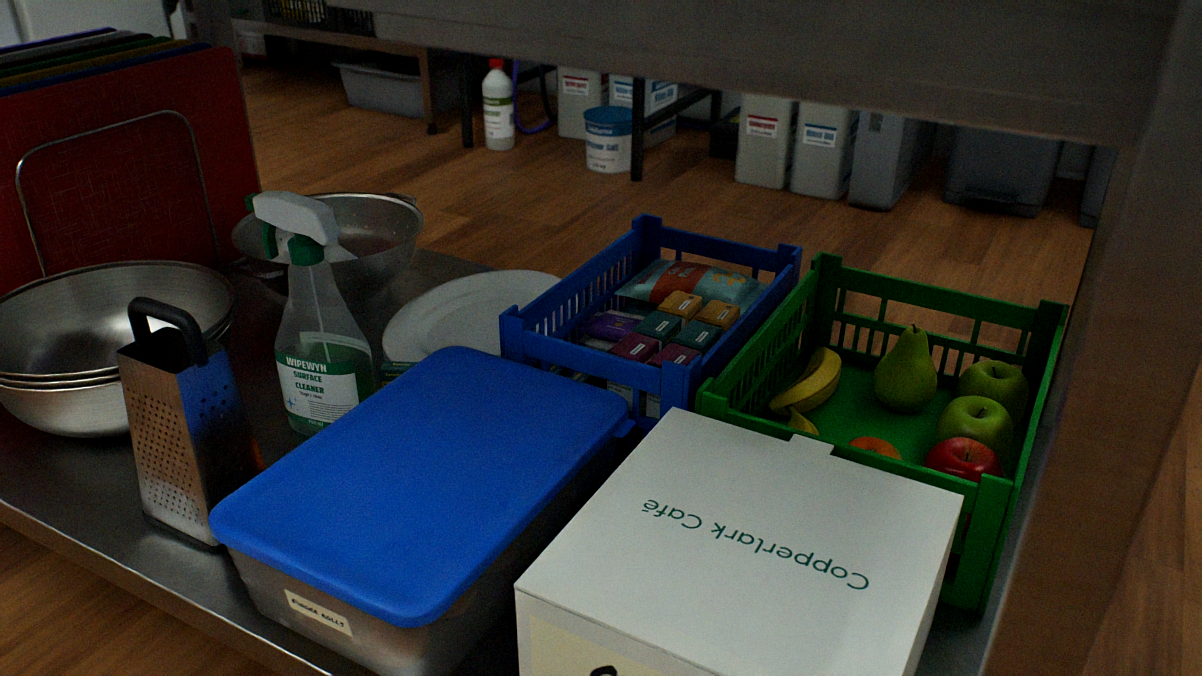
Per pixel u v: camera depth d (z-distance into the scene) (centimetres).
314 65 351.9
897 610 63.0
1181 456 142.7
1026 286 193.4
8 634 110.2
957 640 78.2
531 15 48.6
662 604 63.3
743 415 83.9
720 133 258.1
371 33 273.6
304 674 76.5
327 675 74.7
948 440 90.9
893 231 218.0
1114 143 39.2
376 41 273.6
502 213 225.6
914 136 235.4
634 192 238.6
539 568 66.3
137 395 82.7
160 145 122.3
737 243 117.1
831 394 108.1
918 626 61.9
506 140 265.4
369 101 299.0
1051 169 218.7
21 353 104.6
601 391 91.9
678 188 241.4
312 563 70.7
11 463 98.1
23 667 106.0
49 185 110.7
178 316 78.8
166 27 360.6
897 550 68.2
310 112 298.1
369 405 89.4
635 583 65.0
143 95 118.4
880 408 107.4
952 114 41.9
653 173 251.2
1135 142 38.8
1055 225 222.0
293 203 90.4
